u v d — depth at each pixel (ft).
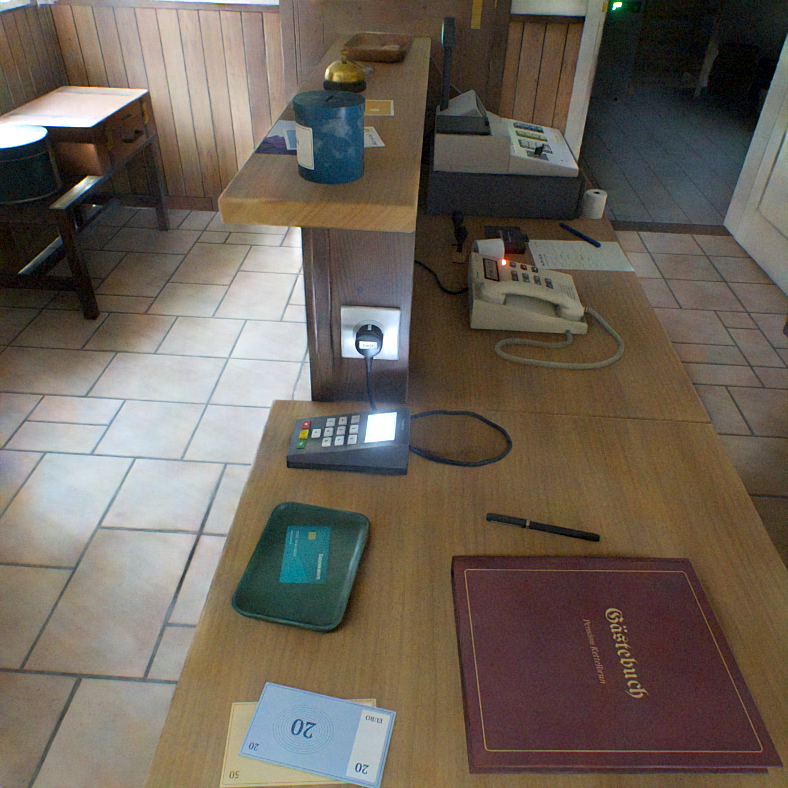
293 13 9.791
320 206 2.719
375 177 2.969
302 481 2.935
